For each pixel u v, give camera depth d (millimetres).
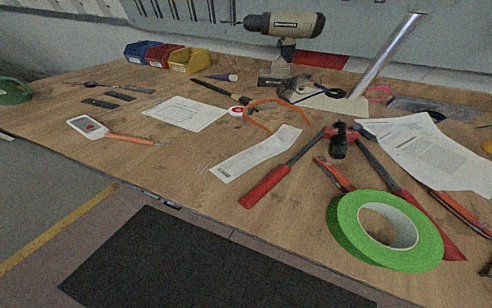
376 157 362
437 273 216
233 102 513
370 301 789
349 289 823
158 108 476
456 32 403
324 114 479
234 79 593
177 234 975
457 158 362
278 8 491
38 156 1374
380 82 558
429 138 410
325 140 398
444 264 224
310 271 870
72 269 849
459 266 223
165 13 630
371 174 329
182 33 674
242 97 489
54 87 551
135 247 921
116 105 471
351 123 451
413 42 446
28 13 938
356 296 801
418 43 444
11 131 390
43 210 1058
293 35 446
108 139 380
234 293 796
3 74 1784
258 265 879
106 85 553
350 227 221
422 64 478
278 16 412
